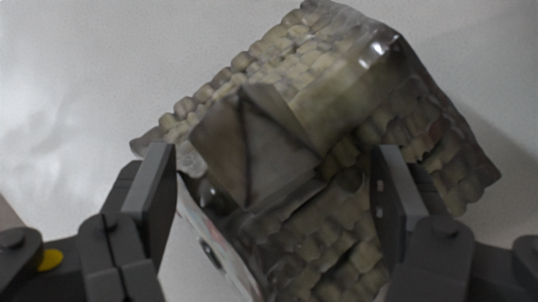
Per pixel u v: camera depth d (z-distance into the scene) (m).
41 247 0.118
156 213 0.139
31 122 0.343
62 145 0.335
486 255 0.119
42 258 0.118
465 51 0.326
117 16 0.364
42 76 0.354
